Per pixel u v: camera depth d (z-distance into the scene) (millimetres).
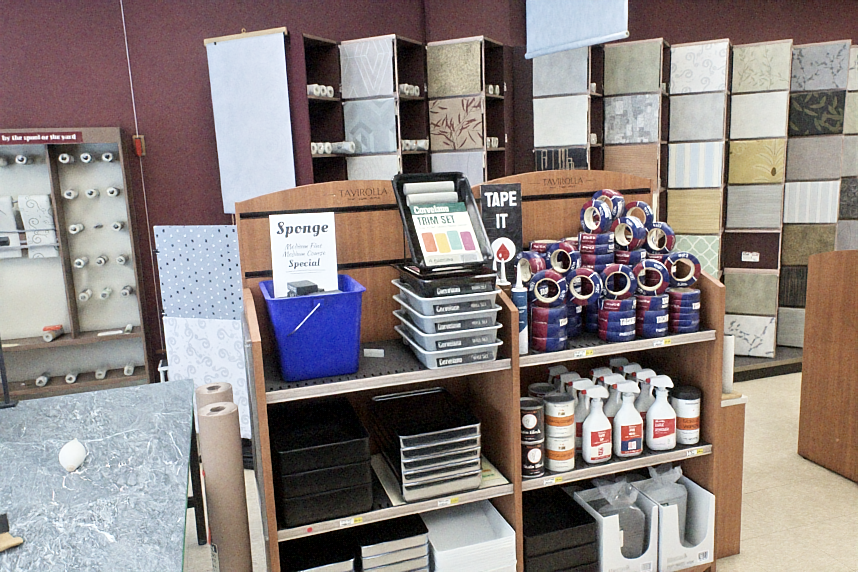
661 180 4543
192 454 2868
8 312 3987
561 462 2316
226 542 2001
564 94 4082
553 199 2583
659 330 2342
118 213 4084
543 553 2310
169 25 4027
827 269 3272
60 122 3932
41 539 1654
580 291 2389
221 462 1958
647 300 2327
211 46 3689
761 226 4645
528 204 2554
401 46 3897
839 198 4733
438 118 3937
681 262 2553
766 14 5316
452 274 2139
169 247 3662
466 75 3809
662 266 2328
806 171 4770
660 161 4525
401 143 3717
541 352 2266
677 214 4546
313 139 3913
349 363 2067
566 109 4065
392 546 2120
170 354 3775
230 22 4127
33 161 3905
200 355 3707
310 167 3579
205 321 3656
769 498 3134
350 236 2360
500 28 4559
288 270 2248
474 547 2191
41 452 2167
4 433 2341
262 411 1934
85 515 1757
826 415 3358
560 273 2402
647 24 5009
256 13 4165
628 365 2574
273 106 3572
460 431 2150
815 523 2918
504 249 2473
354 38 4369
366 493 2083
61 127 3937
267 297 1975
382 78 3650
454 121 3892
